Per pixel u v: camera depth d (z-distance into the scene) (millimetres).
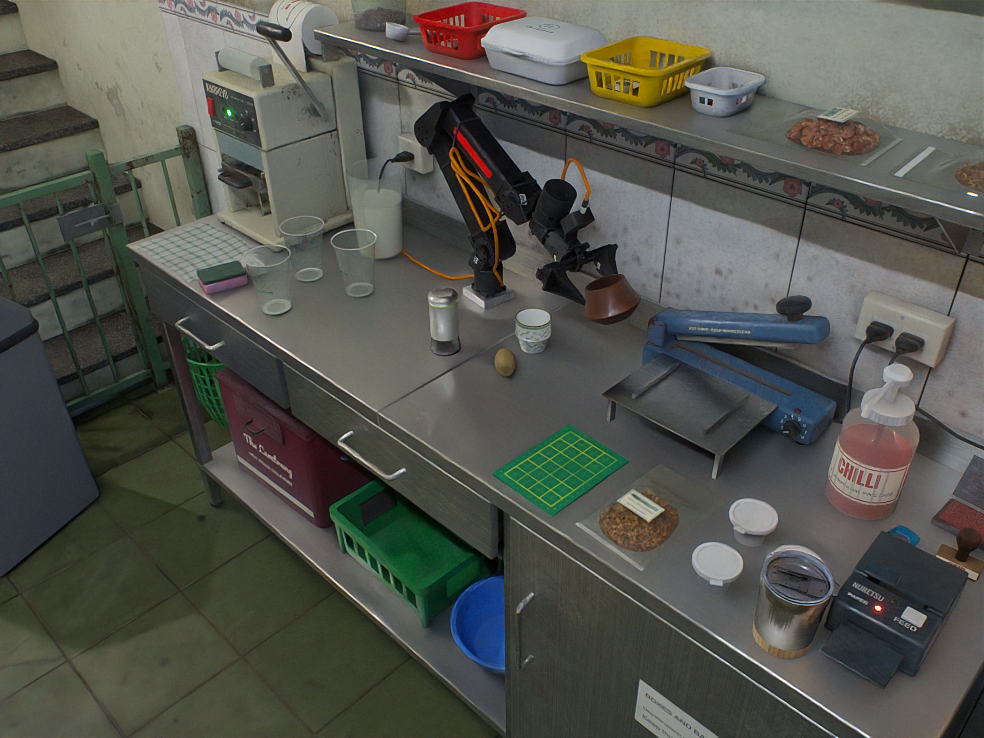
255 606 2235
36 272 3019
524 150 1753
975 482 1279
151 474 2662
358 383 1573
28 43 3471
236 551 2394
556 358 1632
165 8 2550
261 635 2159
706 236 1525
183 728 1951
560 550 1282
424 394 1543
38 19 3290
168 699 2013
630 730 1354
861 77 1221
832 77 1250
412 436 1449
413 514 2260
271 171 1917
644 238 1627
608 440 1430
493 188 1633
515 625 1394
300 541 2190
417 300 1817
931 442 1367
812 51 1254
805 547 1171
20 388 2222
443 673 1864
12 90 3281
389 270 1929
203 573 2329
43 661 2103
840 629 1070
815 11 1227
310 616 2206
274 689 2031
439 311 1586
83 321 3059
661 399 1422
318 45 1933
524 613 1437
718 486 1336
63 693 2029
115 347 2936
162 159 2711
